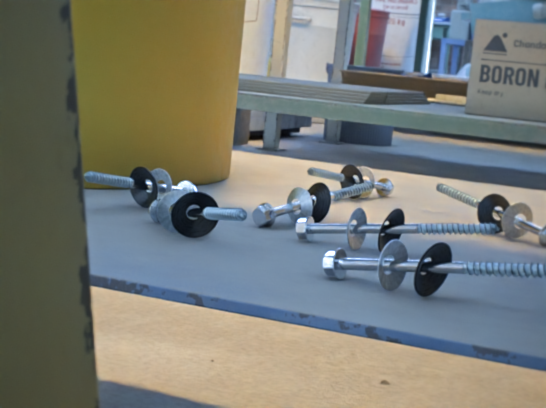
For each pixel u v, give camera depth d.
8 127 0.170
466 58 9.464
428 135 4.984
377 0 6.049
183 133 0.683
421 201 0.737
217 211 0.483
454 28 11.776
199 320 1.203
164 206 0.519
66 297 0.183
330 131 3.945
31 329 0.173
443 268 0.421
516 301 0.437
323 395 0.977
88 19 0.625
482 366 1.125
